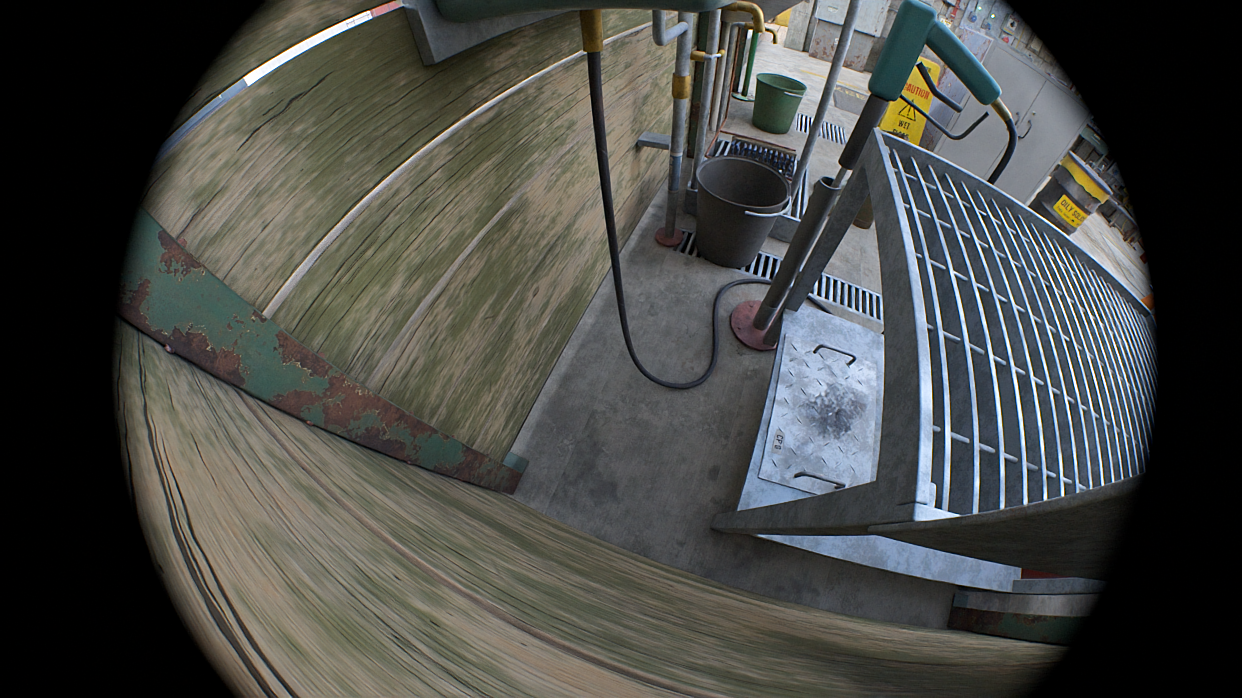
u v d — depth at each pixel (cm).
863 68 248.7
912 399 19.5
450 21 21.4
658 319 98.2
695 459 79.6
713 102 137.3
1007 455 18.3
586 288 88.7
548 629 12.1
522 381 71.8
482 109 34.7
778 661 16.5
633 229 116.8
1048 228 31.8
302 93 14.9
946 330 25.7
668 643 15.6
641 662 11.9
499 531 29.0
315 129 17.6
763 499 57.7
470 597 12.4
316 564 7.3
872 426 62.6
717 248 100.8
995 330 24.4
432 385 44.5
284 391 20.5
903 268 25.0
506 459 79.2
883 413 22.8
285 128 15.2
